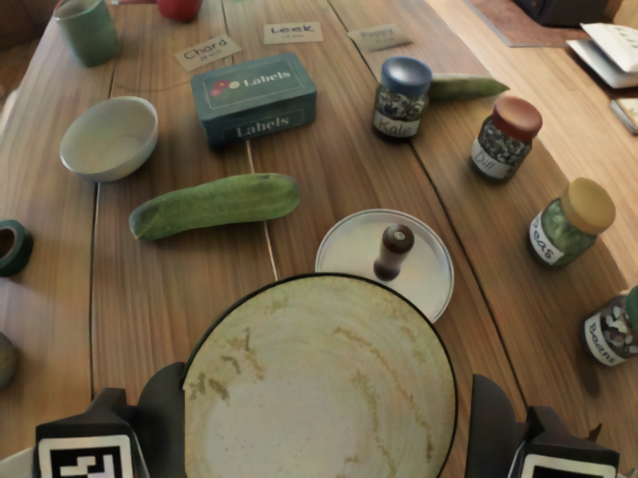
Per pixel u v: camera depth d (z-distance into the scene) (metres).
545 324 0.322
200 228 0.383
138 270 0.360
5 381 0.288
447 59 0.527
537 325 0.322
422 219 0.384
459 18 1.948
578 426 0.271
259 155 0.431
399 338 0.104
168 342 0.324
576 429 0.270
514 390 0.294
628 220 1.239
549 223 0.328
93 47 0.509
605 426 0.267
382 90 0.411
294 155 0.429
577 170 1.365
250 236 0.377
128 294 0.347
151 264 0.363
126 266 0.362
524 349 0.311
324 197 0.399
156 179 0.417
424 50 0.538
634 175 1.357
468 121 0.458
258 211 0.354
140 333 0.327
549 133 1.471
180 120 0.464
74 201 0.405
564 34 1.917
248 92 0.412
